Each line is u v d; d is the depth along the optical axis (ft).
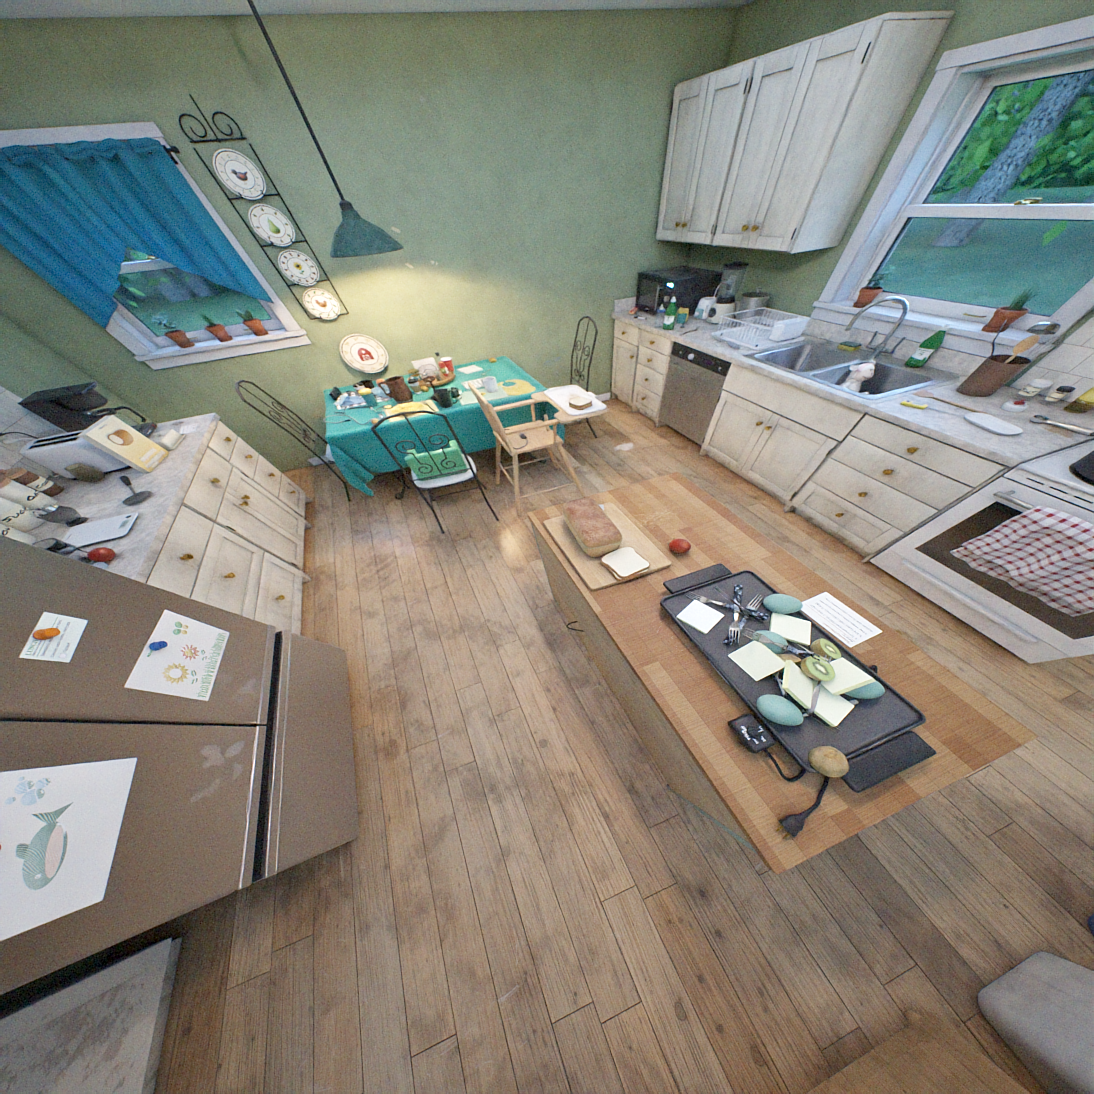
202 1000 3.372
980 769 4.171
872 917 3.429
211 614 3.612
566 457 7.099
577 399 6.398
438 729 4.922
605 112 6.295
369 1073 3.023
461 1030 3.143
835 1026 3.017
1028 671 4.889
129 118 4.844
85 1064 2.718
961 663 5.029
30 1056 2.530
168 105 4.860
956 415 4.675
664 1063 2.953
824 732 2.096
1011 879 3.537
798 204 5.469
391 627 6.149
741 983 3.211
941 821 3.877
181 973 3.504
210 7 4.287
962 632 5.344
